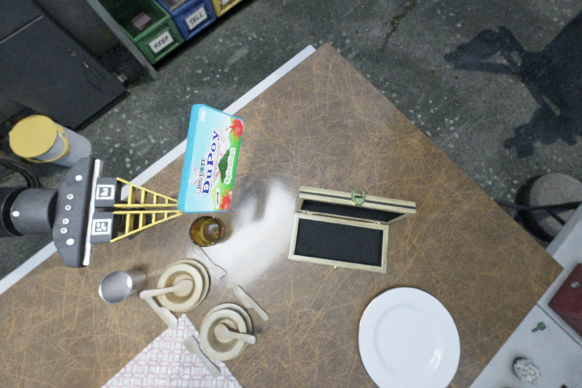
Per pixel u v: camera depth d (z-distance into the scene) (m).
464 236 0.641
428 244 0.634
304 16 1.791
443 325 0.576
